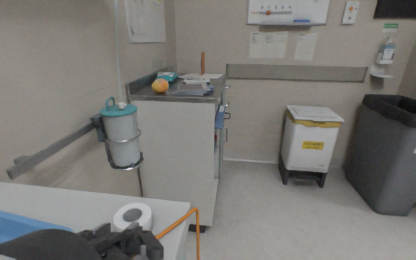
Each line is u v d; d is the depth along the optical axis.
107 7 0.864
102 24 0.840
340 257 1.228
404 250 1.265
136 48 1.143
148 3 1.245
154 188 1.274
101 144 0.883
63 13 0.647
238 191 1.780
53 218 0.324
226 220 1.491
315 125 1.598
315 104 1.917
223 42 1.823
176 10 1.775
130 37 1.060
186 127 1.088
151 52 1.350
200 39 1.839
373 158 1.571
